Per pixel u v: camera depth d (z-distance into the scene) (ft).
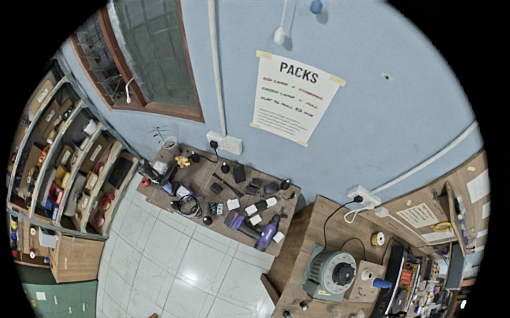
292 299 2.132
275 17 0.479
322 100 1.077
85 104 1.804
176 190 2.615
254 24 0.583
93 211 4.211
